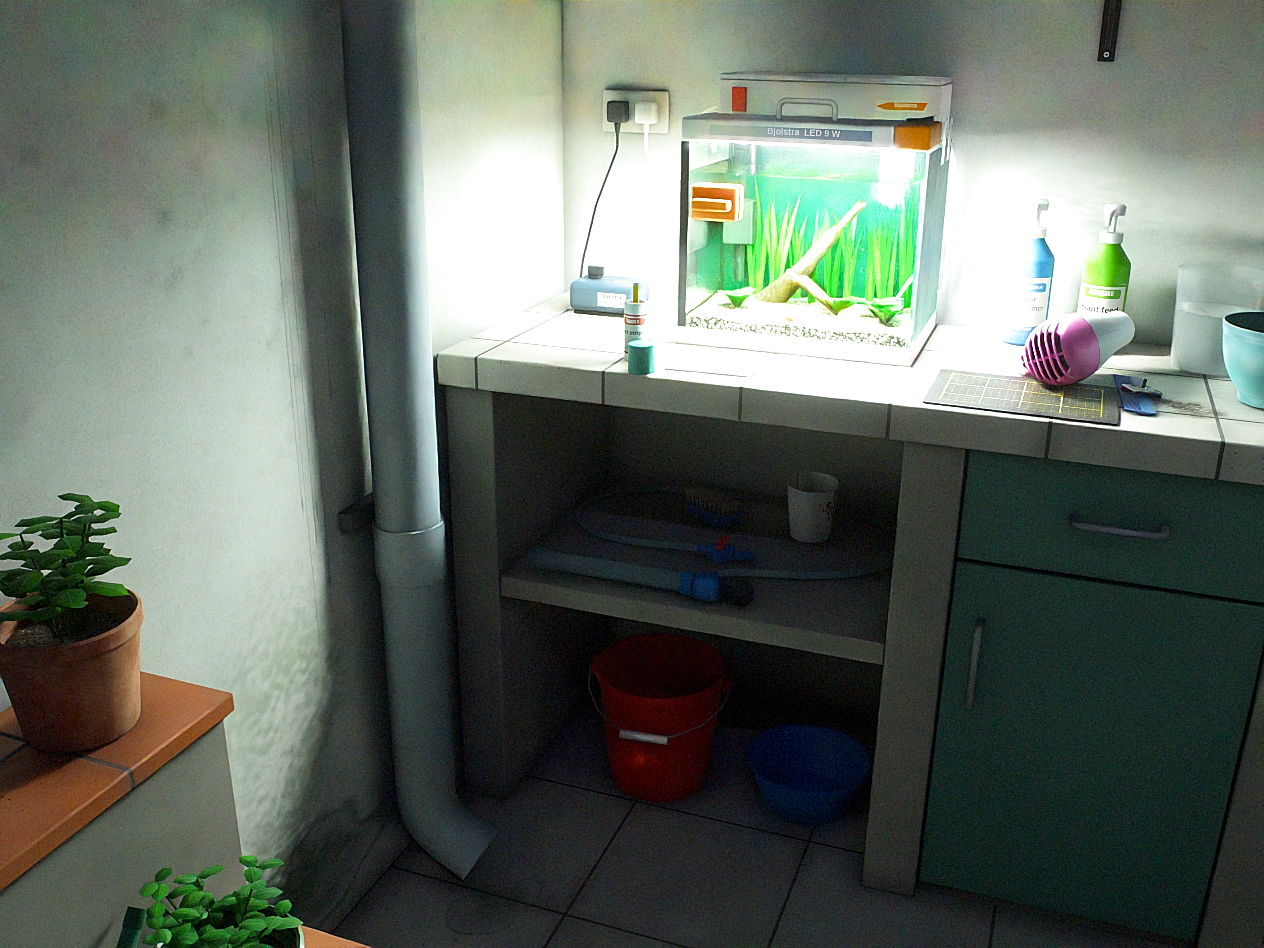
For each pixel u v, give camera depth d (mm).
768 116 1733
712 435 2185
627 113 2018
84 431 1147
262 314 1381
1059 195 1843
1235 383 1546
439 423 1817
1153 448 1436
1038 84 1801
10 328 1048
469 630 1921
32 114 1038
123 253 1164
